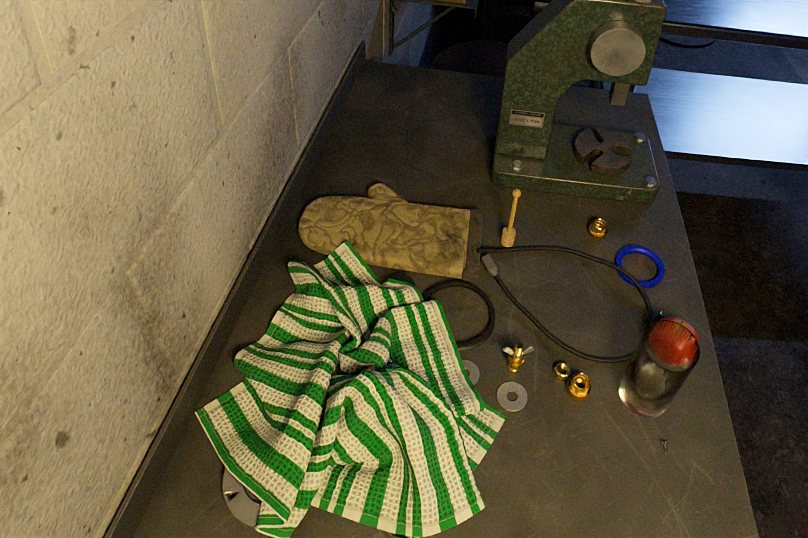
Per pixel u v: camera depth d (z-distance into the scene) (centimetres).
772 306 154.9
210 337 59.8
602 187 87.4
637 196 87.0
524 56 84.2
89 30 38.8
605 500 48.4
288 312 67.7
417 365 61.9
